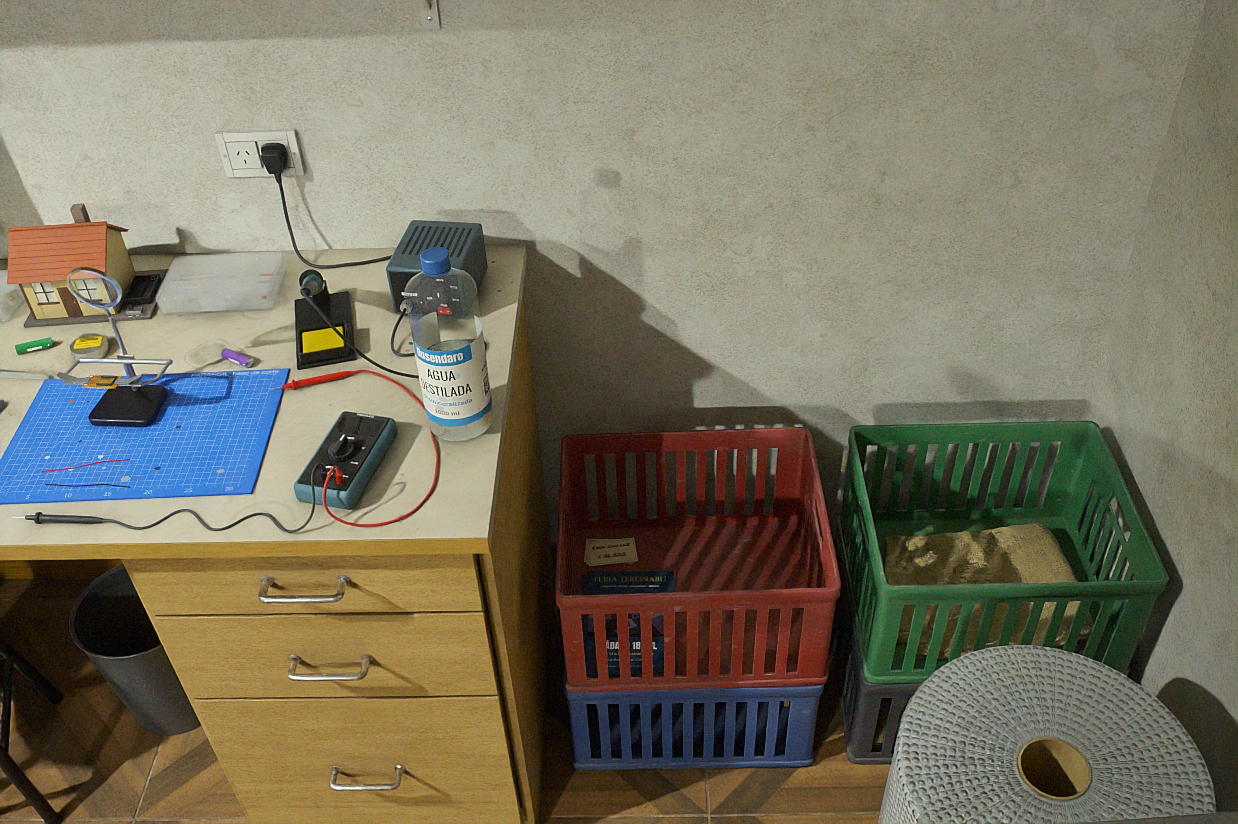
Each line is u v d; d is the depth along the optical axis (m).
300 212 1.744
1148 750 1.363
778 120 1.640
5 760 1.770
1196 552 1.586
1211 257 1.525
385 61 1.584
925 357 1.922
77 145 1.670
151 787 1.924
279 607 1.428
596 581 1.924
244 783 1.700
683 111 1.632
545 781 1.912
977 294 1.837
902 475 1.943
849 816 1.845
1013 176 1.696
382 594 1.410
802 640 1.694
